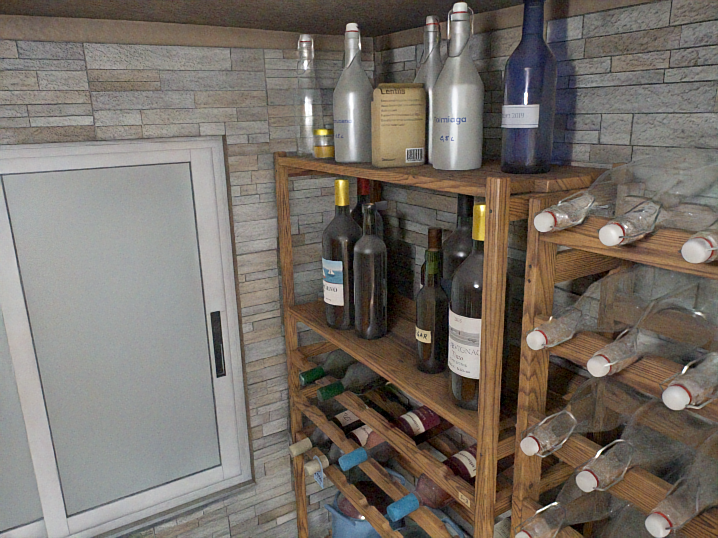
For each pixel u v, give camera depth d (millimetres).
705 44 819
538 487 936
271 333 1554
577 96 1016
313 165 1234
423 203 1448
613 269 931
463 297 910
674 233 634
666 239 643
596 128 994
